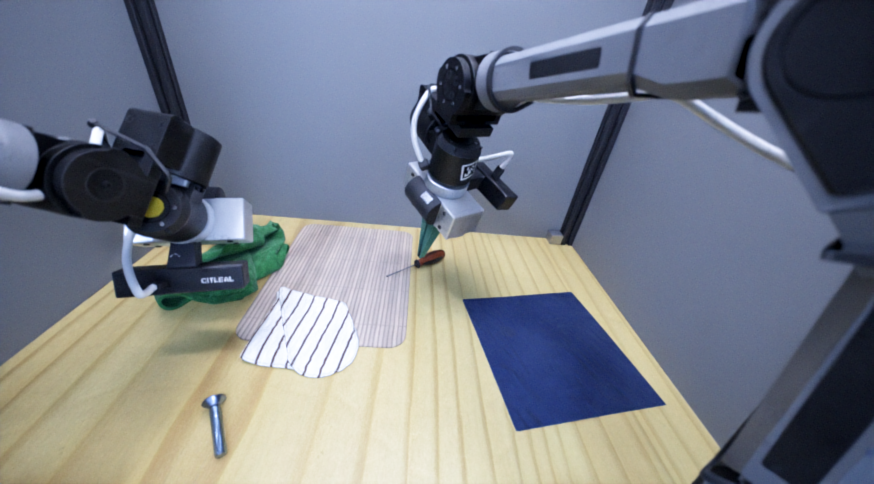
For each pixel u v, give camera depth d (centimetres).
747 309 37.7
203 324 46.6
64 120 43.0
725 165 41.7
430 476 33.5
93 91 46.5
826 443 14.3
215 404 35.7
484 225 78.1
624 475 35.7
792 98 12.2
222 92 60.2
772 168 36.2
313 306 49.8
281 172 69.1
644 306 53.8
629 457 37.4
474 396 41.8
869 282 12.7
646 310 53.2
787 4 12.0
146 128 28.8
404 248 69.0
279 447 34.2
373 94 61.2
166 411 36.0
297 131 64.5
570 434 38.9
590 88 21.6
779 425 15.7
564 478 34.8
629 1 54.6
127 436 33.4
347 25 55.1
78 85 44.4
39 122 40.2
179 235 32.6
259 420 36.3
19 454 31.1
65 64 42.6
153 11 52.3
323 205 73.7
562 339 51.9
